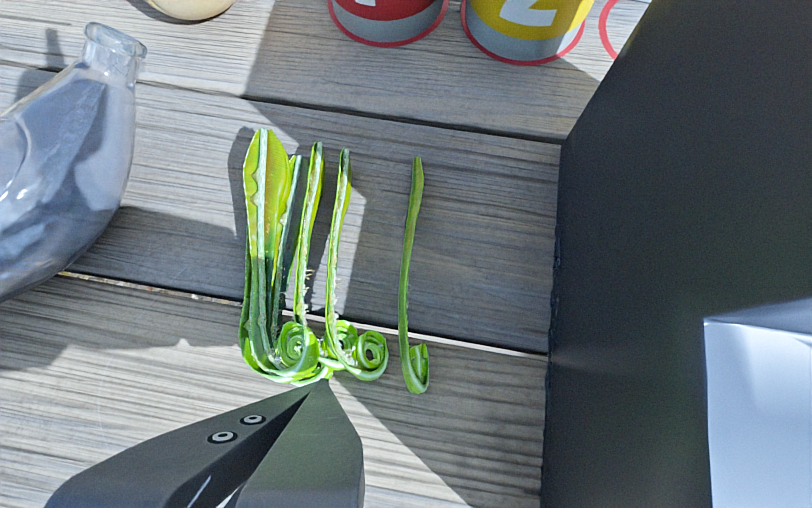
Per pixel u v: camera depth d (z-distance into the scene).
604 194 0.156
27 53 0.258
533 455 0.186
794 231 0.070
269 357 0.175
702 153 0.099
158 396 0.196
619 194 0.143
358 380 0.197
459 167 0.230
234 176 0.231
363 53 0.255
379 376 0.189
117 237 0.221
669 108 0.117
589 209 0.171
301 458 0.075
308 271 0.214
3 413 0.195
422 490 0.183
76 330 0.206
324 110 0.251
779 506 0.079
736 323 0.090
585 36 0.256
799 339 0.089
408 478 0.184
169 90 0.249
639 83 0.139
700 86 0.103
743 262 0.080
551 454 0.174
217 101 0.246
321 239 0.219
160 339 0.204
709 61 0.101
